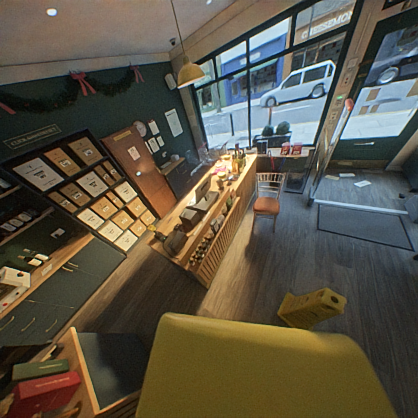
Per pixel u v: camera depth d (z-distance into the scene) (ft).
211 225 4.127
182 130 12.058
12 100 4.466
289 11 5.789
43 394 2.100
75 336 3.361
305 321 3.565
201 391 1.383
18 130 4.940
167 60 9.263
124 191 7.776
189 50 8.476
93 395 2.470
